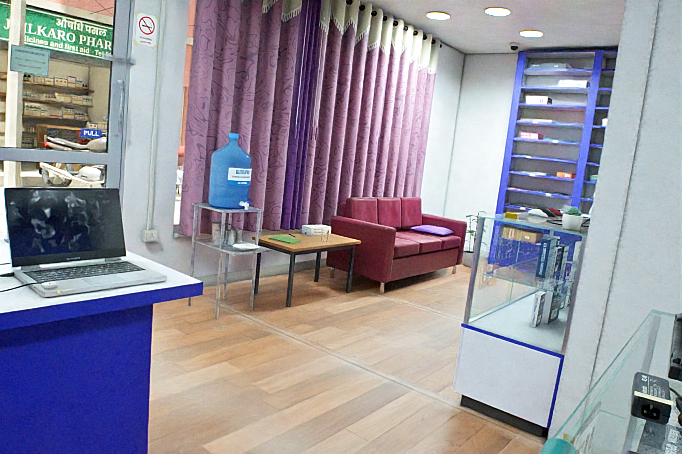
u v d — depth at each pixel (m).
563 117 5.890
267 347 2.974
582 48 5.563
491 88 6.431
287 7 4.013
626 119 1.951
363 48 4.734
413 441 2.145
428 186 6.496
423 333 3.507
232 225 3.947
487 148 6.508
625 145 1.959
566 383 2.143
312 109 4.377
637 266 1.955
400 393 2.578
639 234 1.946
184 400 2.269
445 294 4.597
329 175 4.786
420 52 5.480
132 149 3.349
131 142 3.334
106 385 1.273
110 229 1.411
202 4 3.412
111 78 3.174
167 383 2.405
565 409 2.150
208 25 3.425
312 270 4.947
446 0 4.487
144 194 3.476
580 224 2.188
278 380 2.573
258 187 4.052
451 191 6.857
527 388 2.275
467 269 5.782
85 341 1.210
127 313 1.286
